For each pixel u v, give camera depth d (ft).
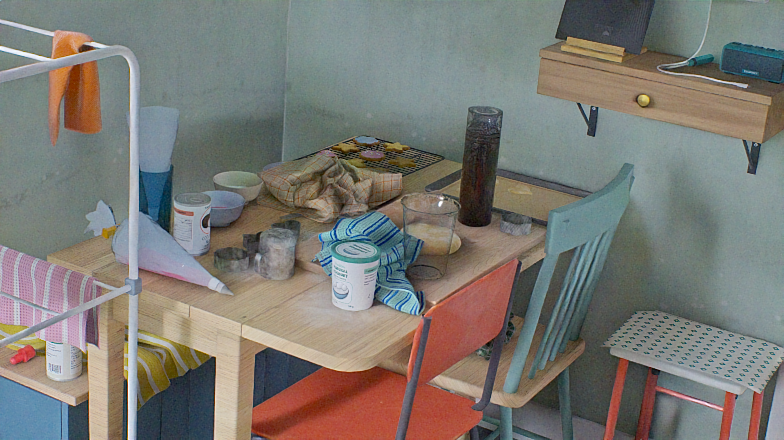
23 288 8.389
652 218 10.843
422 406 9.386
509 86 11.214
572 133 11.021
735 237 10.514
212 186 11.865
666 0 10.312
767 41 9.986
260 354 11.087
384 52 11.774
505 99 11.266
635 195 10.869
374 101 11.962
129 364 8.263
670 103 9.813
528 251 9.532
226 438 8.579
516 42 11.075
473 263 9.094
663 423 11.274
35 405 9.366
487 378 9.236
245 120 12.038
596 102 10.120
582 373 11.561
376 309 8.435
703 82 9.649
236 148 12.027
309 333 8.048
